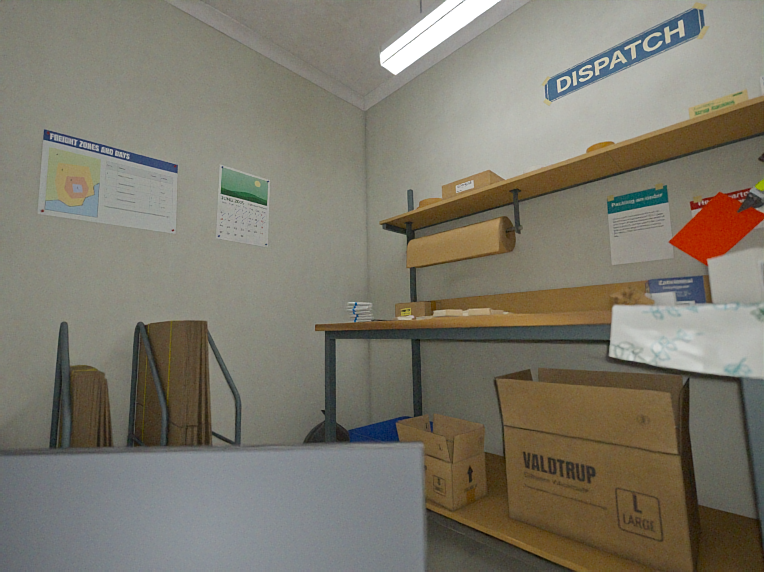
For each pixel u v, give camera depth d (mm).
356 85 2629
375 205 2671
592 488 1060
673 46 1452
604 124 1613
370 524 707
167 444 1209
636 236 1497
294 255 2257
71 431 1066
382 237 2594
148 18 1801
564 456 1117
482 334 1170
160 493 717
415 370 2201
